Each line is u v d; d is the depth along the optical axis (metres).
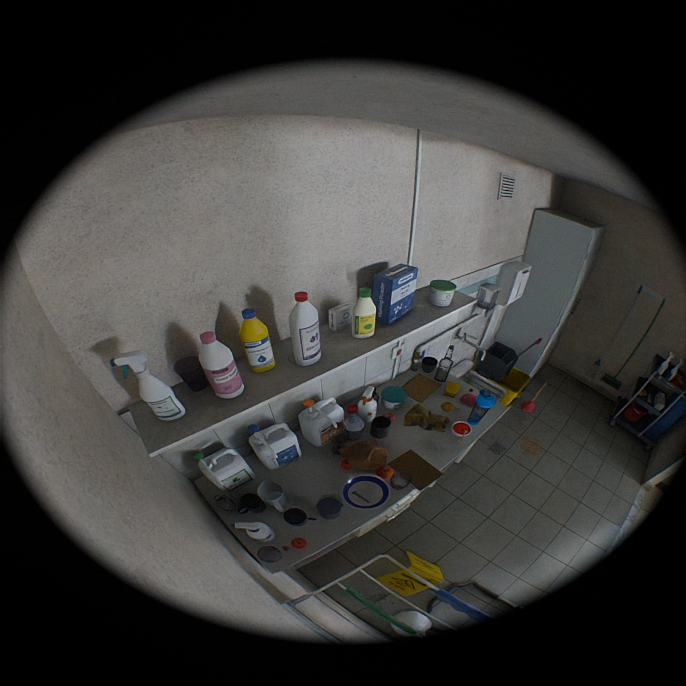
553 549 1.386
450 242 1.343
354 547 1.607
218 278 0.771
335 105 0.454
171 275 0.675
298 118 0.566
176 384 0.873
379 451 1.357
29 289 0.400
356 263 1.062
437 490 1.973
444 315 1.208
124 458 0.570
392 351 1.569
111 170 0.397
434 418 1.475
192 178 0.542
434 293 1.239
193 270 0.708
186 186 0.547
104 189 0.418
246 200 0.671
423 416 1.477
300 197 0.760
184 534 0.529
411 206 1.041
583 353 2.715
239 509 1.018
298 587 0.985
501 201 1.414
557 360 3.027
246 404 0.819
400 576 1.161
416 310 1.235
